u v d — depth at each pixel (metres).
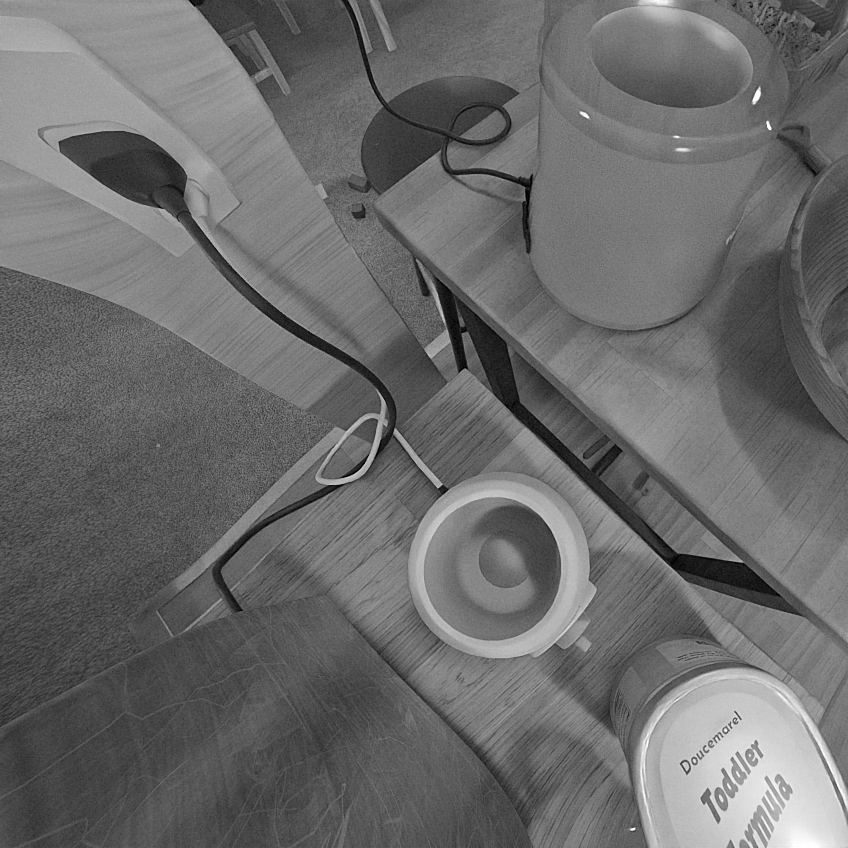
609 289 0.338
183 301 0.362
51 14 0.241
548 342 0.389
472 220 0.428
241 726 0.214
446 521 0.310
